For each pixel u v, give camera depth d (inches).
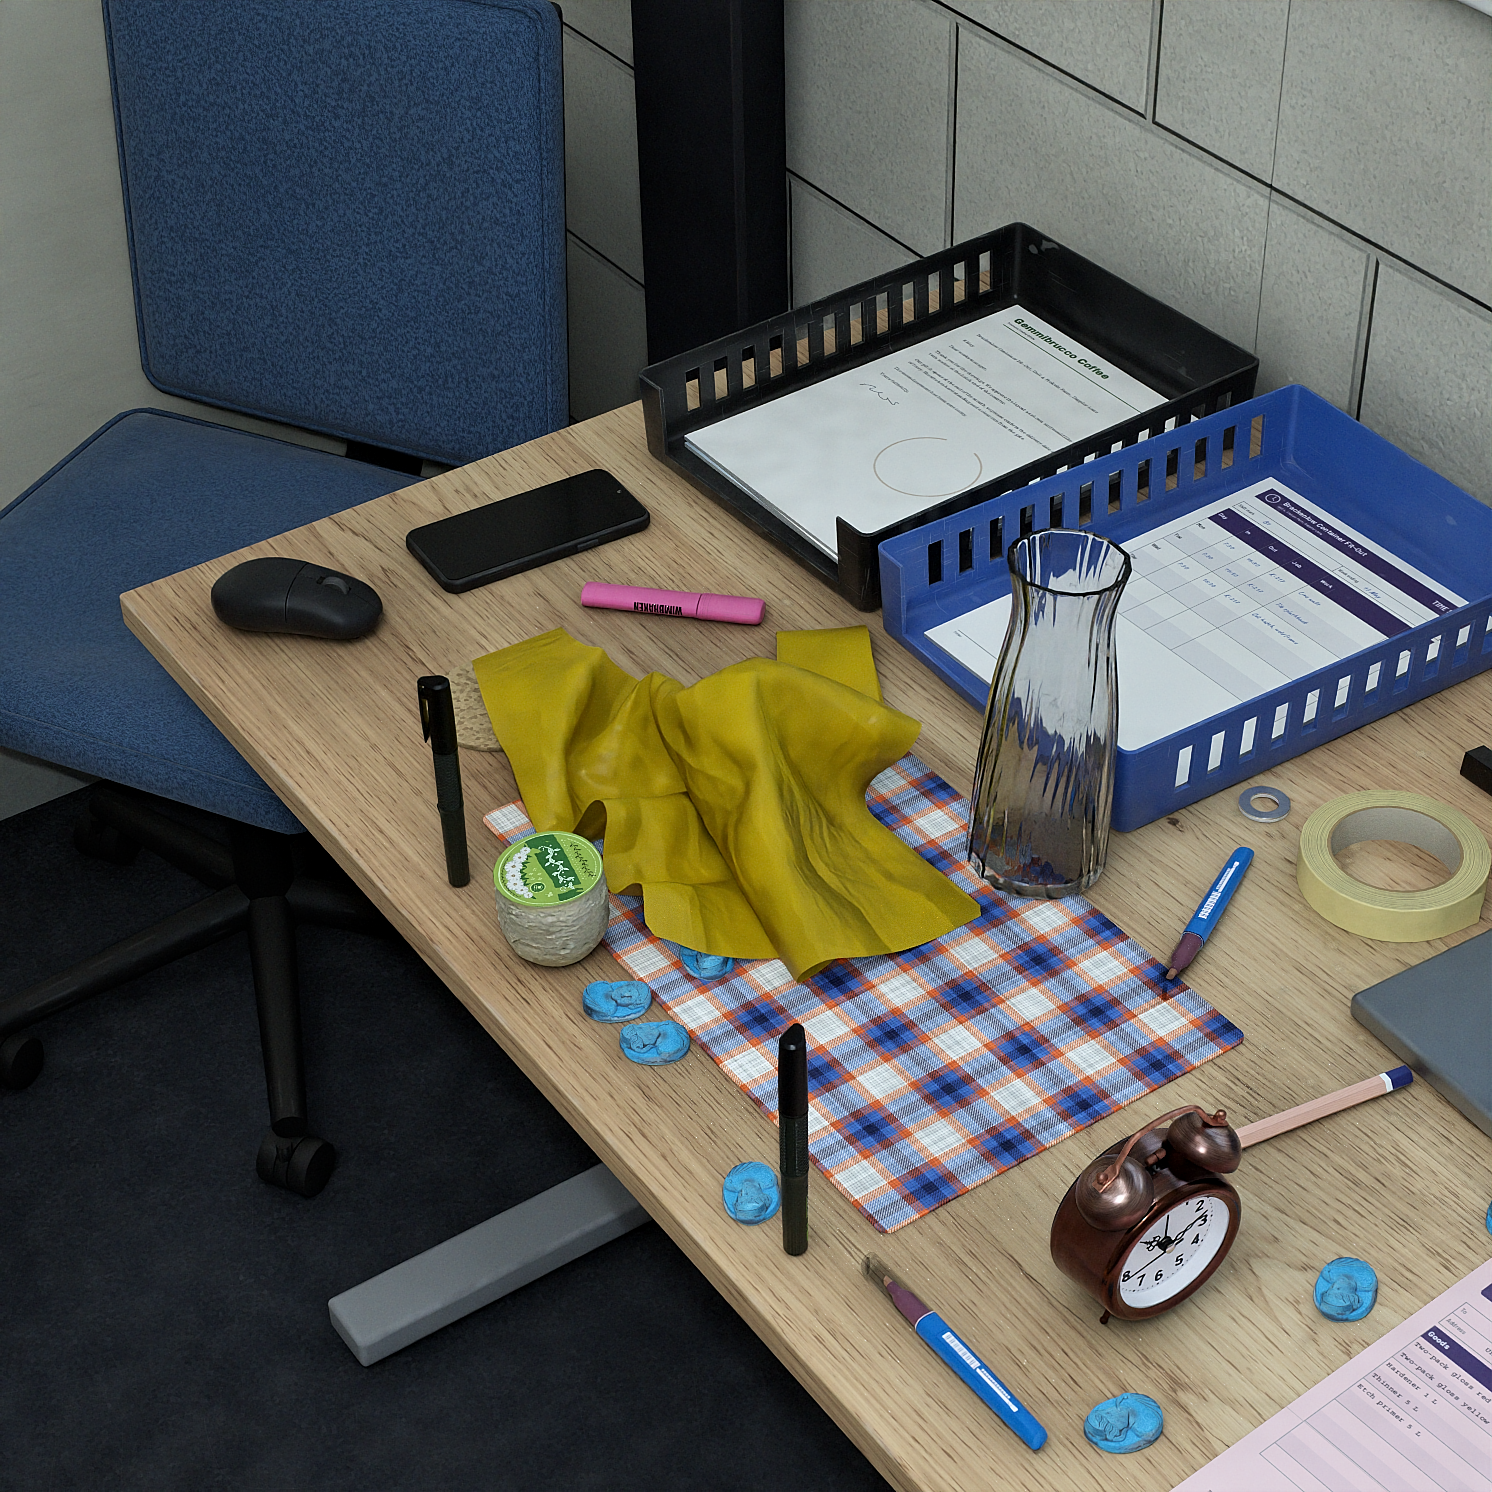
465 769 69.32
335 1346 93.03
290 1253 96.15
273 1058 98.31
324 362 98.64
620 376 114.34
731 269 95.70
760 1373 91.77
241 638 73.66
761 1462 89.08
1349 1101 59.68
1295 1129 59.51
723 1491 88.27
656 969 63.59
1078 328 83.88
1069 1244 54.27
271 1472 89.23
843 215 96.18
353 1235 96.70
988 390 81.12
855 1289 56.47
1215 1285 56.33
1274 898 65.04
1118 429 75.83
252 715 71.16
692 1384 91.49
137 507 98.05
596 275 112.85
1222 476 77.33
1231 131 78.22
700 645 72.96
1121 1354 55.06
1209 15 77.23
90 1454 89.92
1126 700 70.35
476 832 67.49
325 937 108.25
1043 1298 56.18
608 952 64.17
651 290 100.95
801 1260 57.08
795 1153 55.30
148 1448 90.05
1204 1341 55.26
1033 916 64.64
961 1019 62.14
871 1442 53.93
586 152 109.77
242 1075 102.69
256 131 95.06
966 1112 59.99
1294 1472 52.79
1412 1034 60.62
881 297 96.08
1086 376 81.57
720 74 91.69
